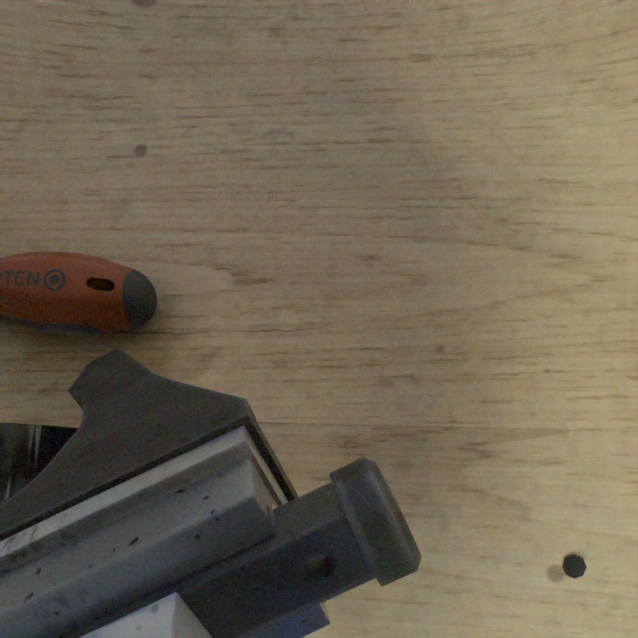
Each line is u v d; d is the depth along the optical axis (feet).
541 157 0.599
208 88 0.639
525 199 0.595
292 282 0.603
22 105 0.653
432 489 0.564
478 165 0.604
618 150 0.594
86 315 0.543
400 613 0.552
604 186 0.590
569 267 0.582
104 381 0.339
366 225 0.605
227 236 0.615
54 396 0.606
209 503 0.166
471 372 0.576
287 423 0.584
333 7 0.639
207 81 0.640
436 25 0.627
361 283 0.597
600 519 0.549
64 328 0.557
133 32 0.654
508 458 0.563
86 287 0.532
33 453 0.373
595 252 0.582
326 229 0.607
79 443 0.249
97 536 0.180
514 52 0.616
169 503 0.177
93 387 0.339
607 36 0.609
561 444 0.561
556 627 0.539
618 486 0.552
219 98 0.636
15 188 0.641
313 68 0.632
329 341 0.592
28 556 0.186
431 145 0.610
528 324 0.578
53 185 0.638
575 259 0.583
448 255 0.594
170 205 0.624
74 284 0.531
